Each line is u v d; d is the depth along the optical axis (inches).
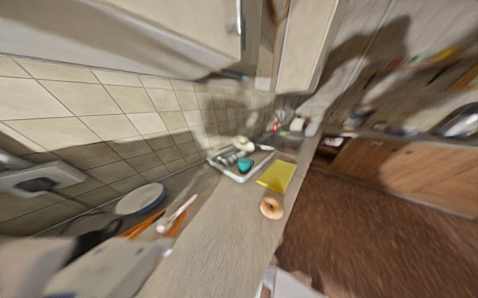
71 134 10.85
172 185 18.51
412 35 37.36
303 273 26.90
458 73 35.51
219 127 26.22
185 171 22.40
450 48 32.42
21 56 8.03
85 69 10.01
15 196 9.93
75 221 13.02
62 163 10.78
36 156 9.91
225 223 12.29
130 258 4.11
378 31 41.11
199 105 19.98
